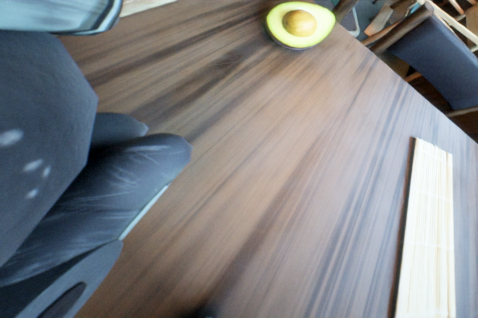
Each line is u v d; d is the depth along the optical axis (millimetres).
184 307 101
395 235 196
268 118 164
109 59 120
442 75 429
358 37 1193
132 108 118
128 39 129
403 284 173
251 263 123
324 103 206
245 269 120
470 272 240
